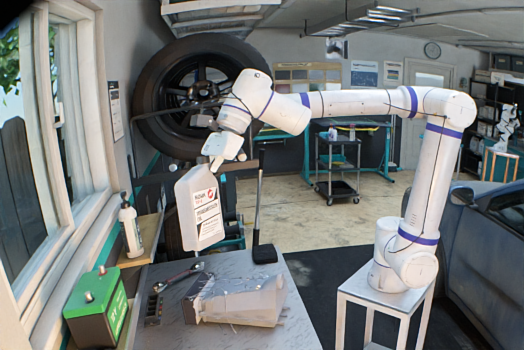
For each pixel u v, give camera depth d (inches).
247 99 37.51
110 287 27.11
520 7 69.30
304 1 105.29
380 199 195.91
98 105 40.44
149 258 46.90
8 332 18.74
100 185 47.46
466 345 103.07
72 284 29.12
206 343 49.24
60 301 27.06
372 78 203.57
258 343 49.18
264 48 178.65
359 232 160.60
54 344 25.69
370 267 72.30
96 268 38.20
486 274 85.01
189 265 65.84
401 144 236.00
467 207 85.36
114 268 29.20
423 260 54.50
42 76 23.35
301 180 223.36
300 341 49.44
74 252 34.43
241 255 68.13
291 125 40.90
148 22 65.66
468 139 242.20
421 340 78.46
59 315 25.64
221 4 53.74
